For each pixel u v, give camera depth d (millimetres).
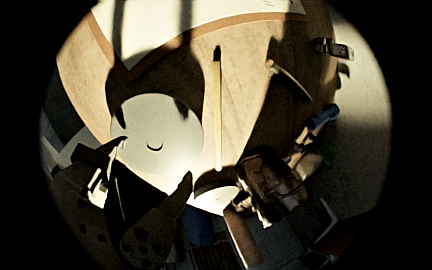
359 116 115
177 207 57
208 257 1016
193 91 94
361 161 121
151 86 78
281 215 84
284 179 111
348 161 189
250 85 106
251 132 146
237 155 165
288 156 211
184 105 82
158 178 143
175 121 87
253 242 204
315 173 423
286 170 123
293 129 181
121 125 71
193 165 148
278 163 135
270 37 76
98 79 50
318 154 252
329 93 169
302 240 669
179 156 109
